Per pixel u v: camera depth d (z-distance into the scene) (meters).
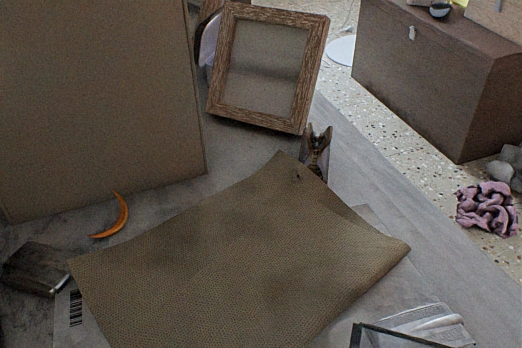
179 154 0.477
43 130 0.410
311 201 0.455
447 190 1.714
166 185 0.496
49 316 0.379
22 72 0.375
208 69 0.630
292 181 0.465
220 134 0.564
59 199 0.459
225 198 0.474
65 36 0.369
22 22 0.353
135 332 0.361
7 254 0.431
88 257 0.408
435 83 1.808
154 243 0.431
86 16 0.366
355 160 0.516
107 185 0.469
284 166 0.483
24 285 0.389
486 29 1.691
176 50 0.408
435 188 1.725
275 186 0.476
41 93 0.390
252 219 0.449
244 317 0.366
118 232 0.446
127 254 0.420
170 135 0.459
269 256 0.412
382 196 0.470
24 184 0.435
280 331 0.342
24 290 0.395
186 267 0.407
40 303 0.389
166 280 0.398
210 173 0.508
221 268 0.403
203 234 0.437
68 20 0.363
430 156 1.868
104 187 0.469
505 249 1.500
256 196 0.475
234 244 0.424
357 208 0.457
